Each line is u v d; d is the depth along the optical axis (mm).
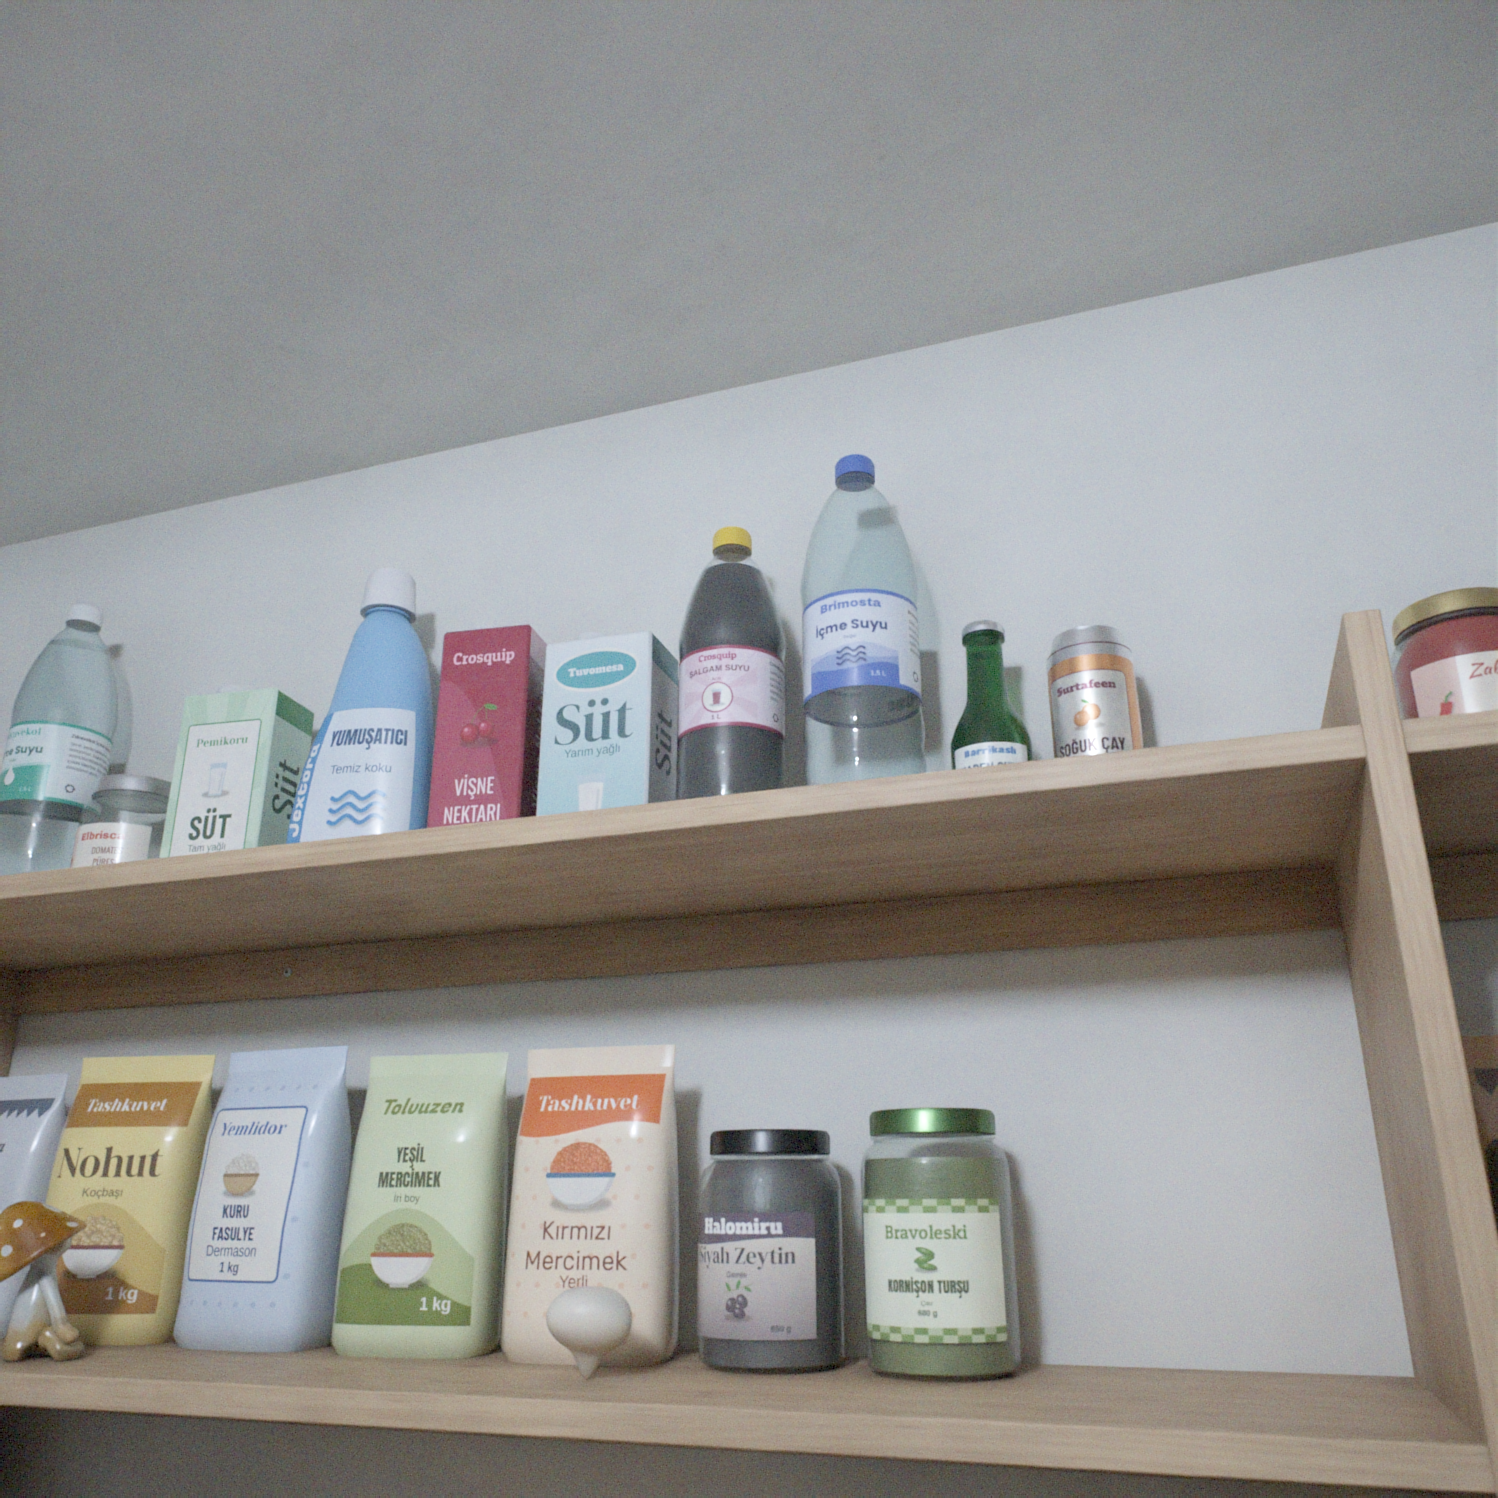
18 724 1139
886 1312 737
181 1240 962
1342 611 889
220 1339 889
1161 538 951
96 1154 976
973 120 852
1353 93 832
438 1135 887
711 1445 627
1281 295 981
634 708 953
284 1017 1076
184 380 1116
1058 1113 846
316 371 1105
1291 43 796
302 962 1073
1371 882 662
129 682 1264
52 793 1119
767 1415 622
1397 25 784
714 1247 782
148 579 1303
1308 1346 757
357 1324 854
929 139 867
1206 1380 721
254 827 1035
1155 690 915
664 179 900
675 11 773
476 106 839
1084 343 1026
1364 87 828
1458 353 920
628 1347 796
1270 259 978
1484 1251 544
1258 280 992
